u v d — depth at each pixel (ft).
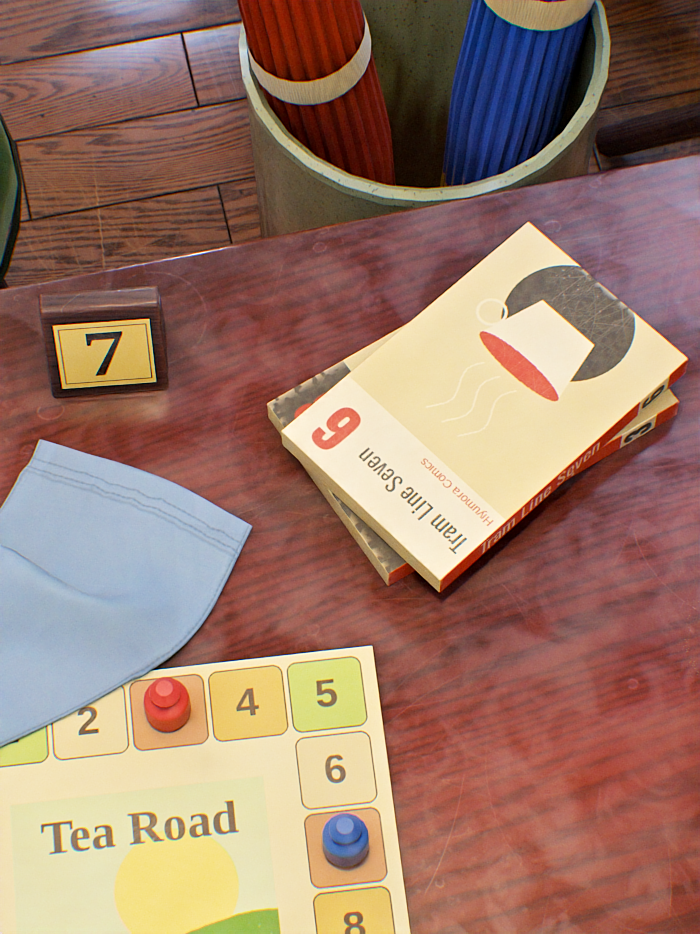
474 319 4.314
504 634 4.152
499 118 5.449
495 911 3.940
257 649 4.143
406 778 4.040
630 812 4.012
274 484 4.281
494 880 3.963
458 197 5.127
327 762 4.039
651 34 6.970
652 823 4.004
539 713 4.089
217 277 4.468
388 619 4.166
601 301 4.328
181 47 6.963
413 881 3.963
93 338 4.260
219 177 6.769
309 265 4.477
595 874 3.966
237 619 4.168
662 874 3.966
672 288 4.450
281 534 4.238
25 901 3.940
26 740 4.060
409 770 4.046
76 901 3.939
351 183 5.139
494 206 4.531
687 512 4.251
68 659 4.101
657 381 4.256
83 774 4.033
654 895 3.950
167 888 3.947
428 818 4.010
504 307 4.324
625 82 6.898
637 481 4.278
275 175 5.359
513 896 3.951
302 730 4.064
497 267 4.361
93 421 4.338
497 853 3.983
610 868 3.971
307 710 4.080
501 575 4.201
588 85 5.309
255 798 4.013
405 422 4.225
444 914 3.939
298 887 3.946
